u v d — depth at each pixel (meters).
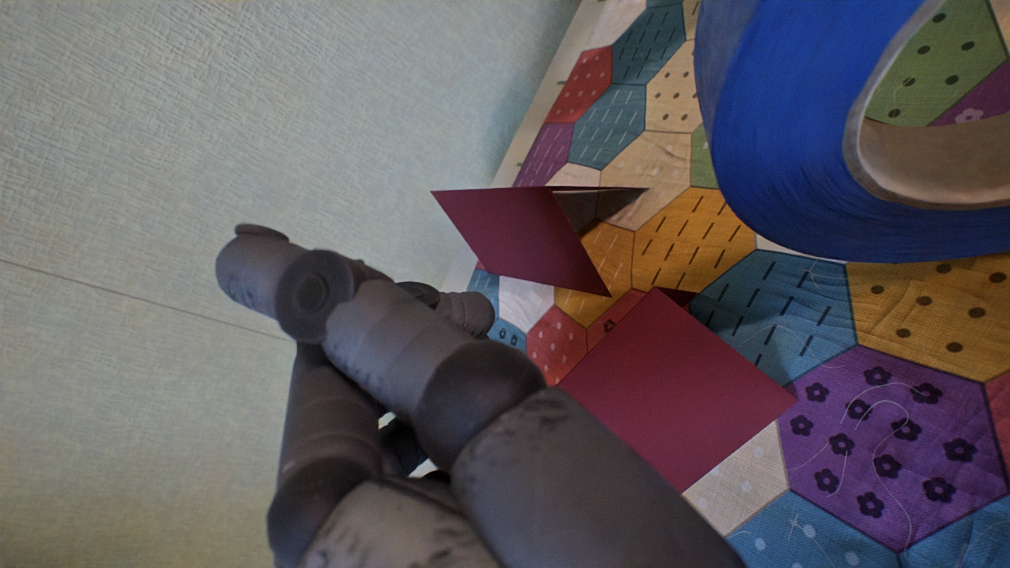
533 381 0.076
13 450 0.307
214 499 0.382
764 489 0.158
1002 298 0.132
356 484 0.074
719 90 0.089
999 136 0.120
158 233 0.313
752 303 0.181
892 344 0.146
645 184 0.240
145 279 0.316
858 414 0.146
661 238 0.221
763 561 0.152
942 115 0.158
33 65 0.262
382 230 0.387
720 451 0.168
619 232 0.242
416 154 0.383
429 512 0.067
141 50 0.283
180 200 0.313
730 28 0.084
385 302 0.084
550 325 0.256
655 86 0.258
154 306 0.323
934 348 0.139
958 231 0.124
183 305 0.332
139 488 0.351
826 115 0.093
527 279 0.279
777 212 0.119
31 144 0.271
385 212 0.384
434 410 0.073
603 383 0.159
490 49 0.388
